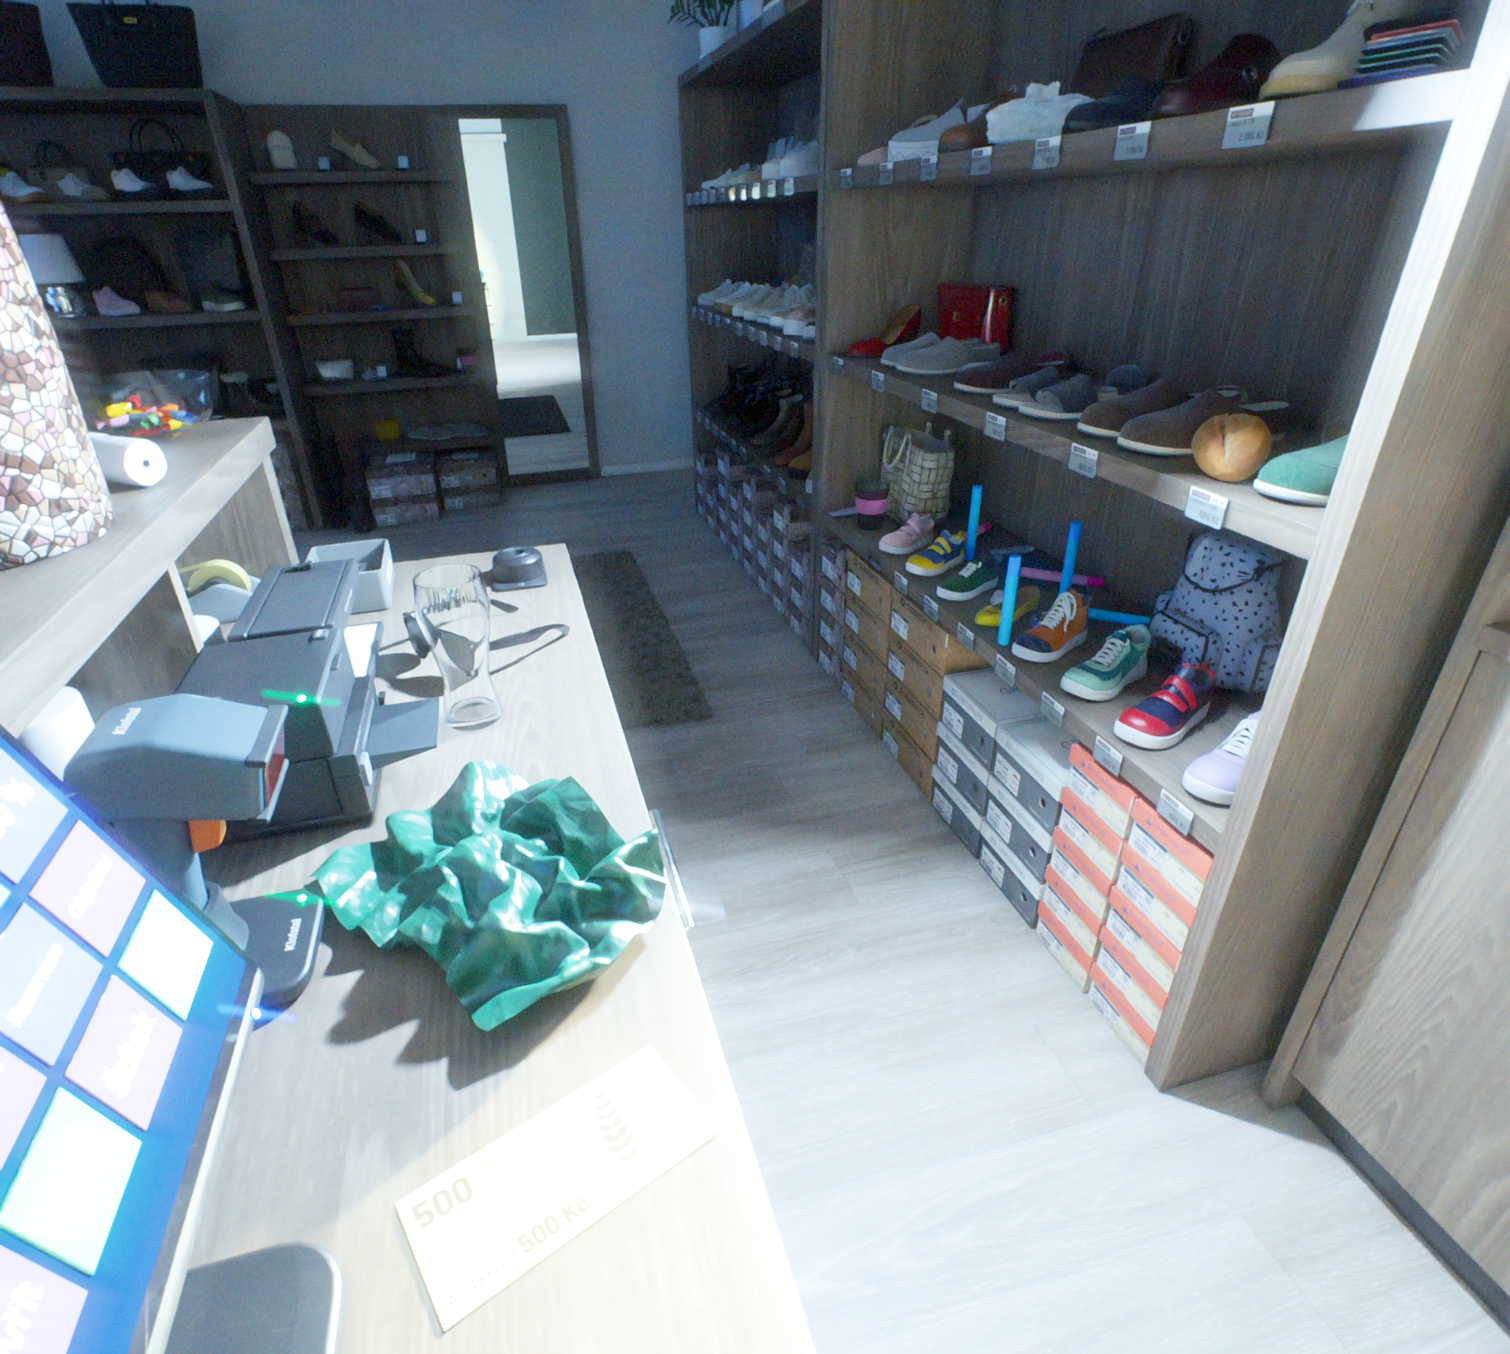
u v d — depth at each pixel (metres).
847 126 2.128
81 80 3.623
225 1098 0.336
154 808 0.462
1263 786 1.127
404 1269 0.393
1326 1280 1.175
